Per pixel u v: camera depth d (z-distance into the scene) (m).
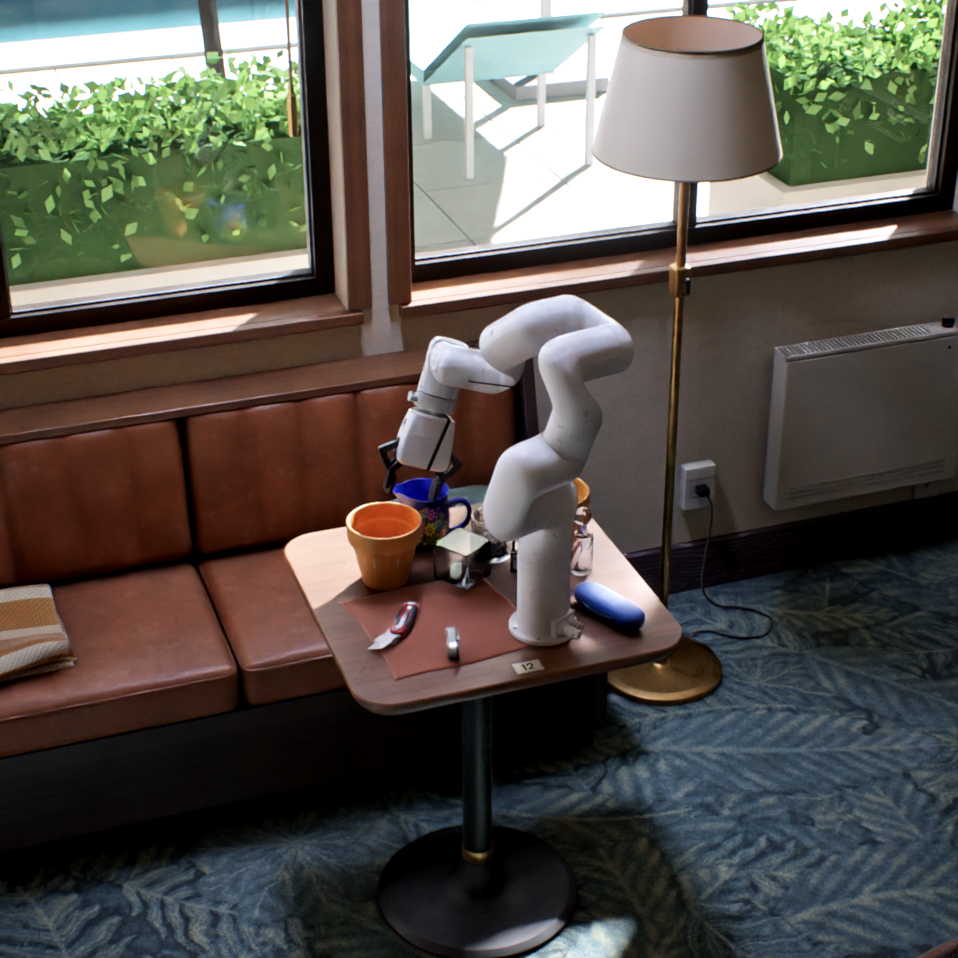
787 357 4.495
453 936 3.635
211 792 3.861
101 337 3.992
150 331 4.020
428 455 3.377
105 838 3.877
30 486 3.877
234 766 3.851
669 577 4.775
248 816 3.980
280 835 3.939
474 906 3.699
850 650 4.567
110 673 3.697
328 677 3.810
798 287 4.520
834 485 4.727
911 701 4.373
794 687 4.426
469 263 4.293
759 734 4.258
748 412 4.641
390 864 3.836
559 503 3.141
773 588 4.827
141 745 3.747
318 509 4.126
